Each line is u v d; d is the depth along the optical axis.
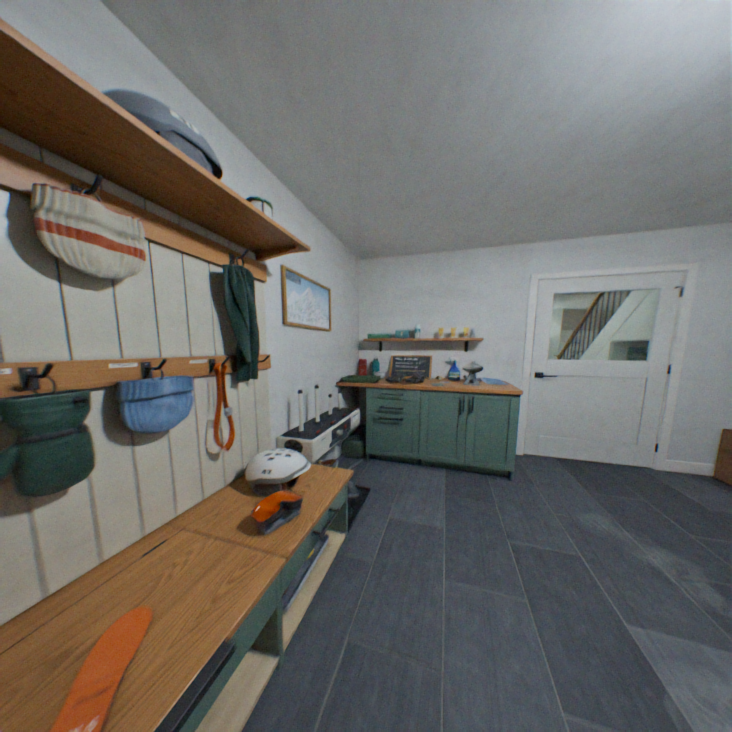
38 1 0.525
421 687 0.690
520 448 2.195
